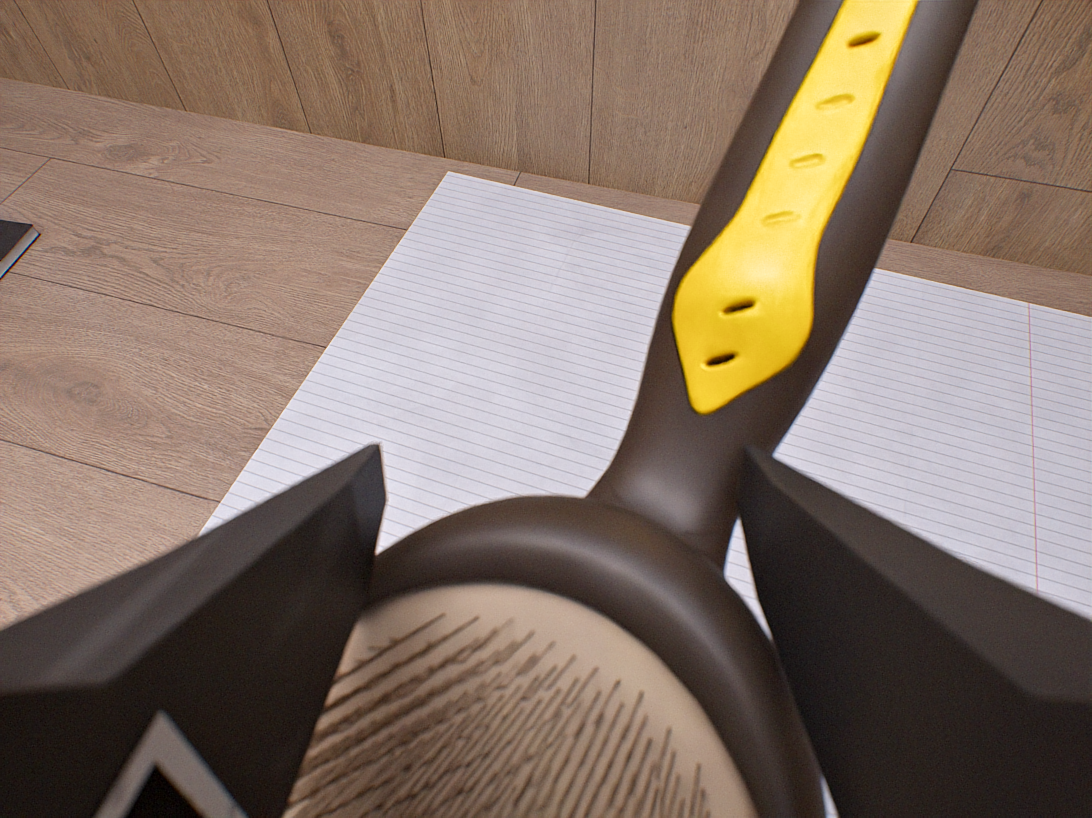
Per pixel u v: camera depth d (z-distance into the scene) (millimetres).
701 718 89
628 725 84
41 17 560
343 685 106
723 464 107
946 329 451
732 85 443
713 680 85
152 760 56
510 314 463
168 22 529
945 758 59
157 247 503
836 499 84
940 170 448
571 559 91
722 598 90
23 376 439
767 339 100
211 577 66
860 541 73
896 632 65
